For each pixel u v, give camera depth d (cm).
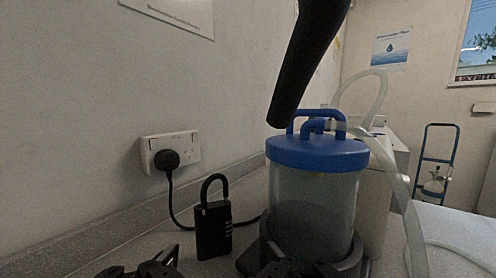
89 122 24.6
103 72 25.3
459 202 159.7
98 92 25.1
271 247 13.7
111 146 27.1
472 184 153.1
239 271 22.5
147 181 32.3
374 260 25.1
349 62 196.5
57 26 21.2
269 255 14.0
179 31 34.2
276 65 69.3
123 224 28.1
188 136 34.7
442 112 157.7
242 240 29.1
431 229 31.3
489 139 143.6
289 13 73.7
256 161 61.2
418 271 23.4
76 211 24.5
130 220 28.9
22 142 20.0
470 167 152.3
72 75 22.7
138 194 31.2
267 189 47.3
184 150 34.3
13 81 19.0
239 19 48.2
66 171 23.2
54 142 22.1
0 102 18.5
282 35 70.7
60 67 21.8
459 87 149.3
